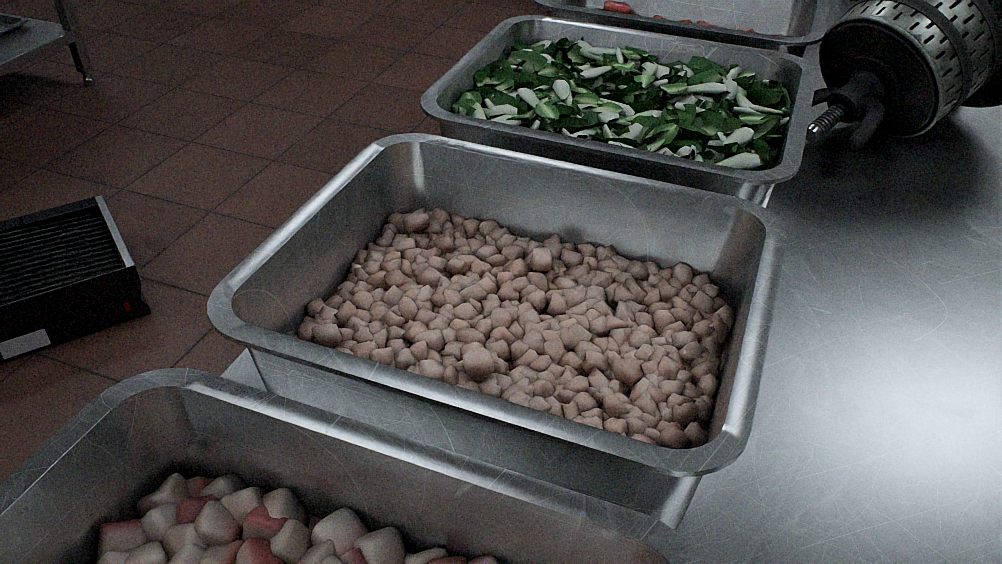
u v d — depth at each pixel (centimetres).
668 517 44.5
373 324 55.3
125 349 173.6
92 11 332.7
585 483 44.1
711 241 59.1
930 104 78.3
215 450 44.3
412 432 47.4
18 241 183.9
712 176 60.9
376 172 62.5
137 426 42.7
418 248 62.0
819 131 79.9
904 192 77.9
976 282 66.8
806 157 83.1
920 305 64.3
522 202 63.4
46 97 269.2
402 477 39.4
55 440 39.4
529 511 37.3
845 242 71.1
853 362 59.0
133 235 207.1
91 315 174.8
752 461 51.6
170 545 41.1
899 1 77.6
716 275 60.3
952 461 51.8
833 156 83.3
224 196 222.4
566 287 58.7
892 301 64.6
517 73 79.4
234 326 46.2
